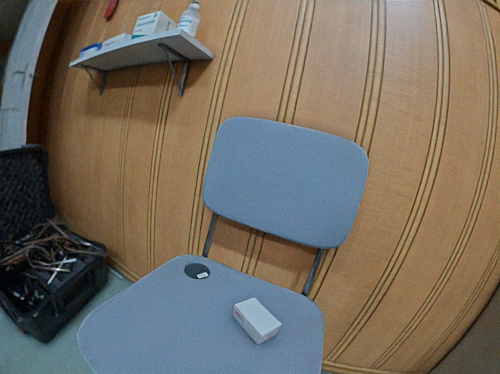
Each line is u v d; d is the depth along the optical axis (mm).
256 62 519
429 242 422
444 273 406
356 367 548
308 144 450
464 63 288
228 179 515
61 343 410
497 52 205
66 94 942
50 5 448
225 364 247
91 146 861
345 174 425
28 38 549
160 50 509
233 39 527
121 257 902
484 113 293
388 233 468
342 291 538
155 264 803
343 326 552
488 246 330
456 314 385
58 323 448
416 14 313
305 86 487
